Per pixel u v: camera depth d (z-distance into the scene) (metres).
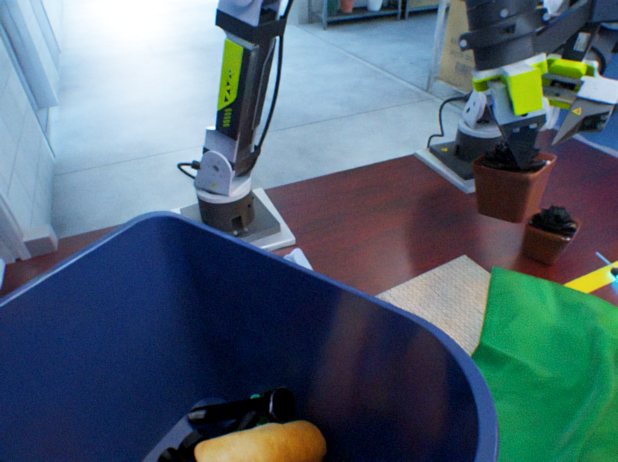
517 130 0.377
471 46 0.398
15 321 0.291
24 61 3.271
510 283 0.638
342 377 0.338
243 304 0.367
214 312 0.401
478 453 0.199
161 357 0.419
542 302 0.608
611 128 0.967
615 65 0.922
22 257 0.701
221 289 0.374
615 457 0.433
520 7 0.367
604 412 0.469
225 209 0.681
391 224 0.766
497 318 0.582
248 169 0.681
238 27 0.492
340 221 0.776
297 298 0.321
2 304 0.281
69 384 0.340
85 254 0.321
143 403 0.415
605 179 0.877
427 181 0.883
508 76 0.342
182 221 0.355
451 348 0.246
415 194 0.845
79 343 0.337
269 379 0.408
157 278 0.387
